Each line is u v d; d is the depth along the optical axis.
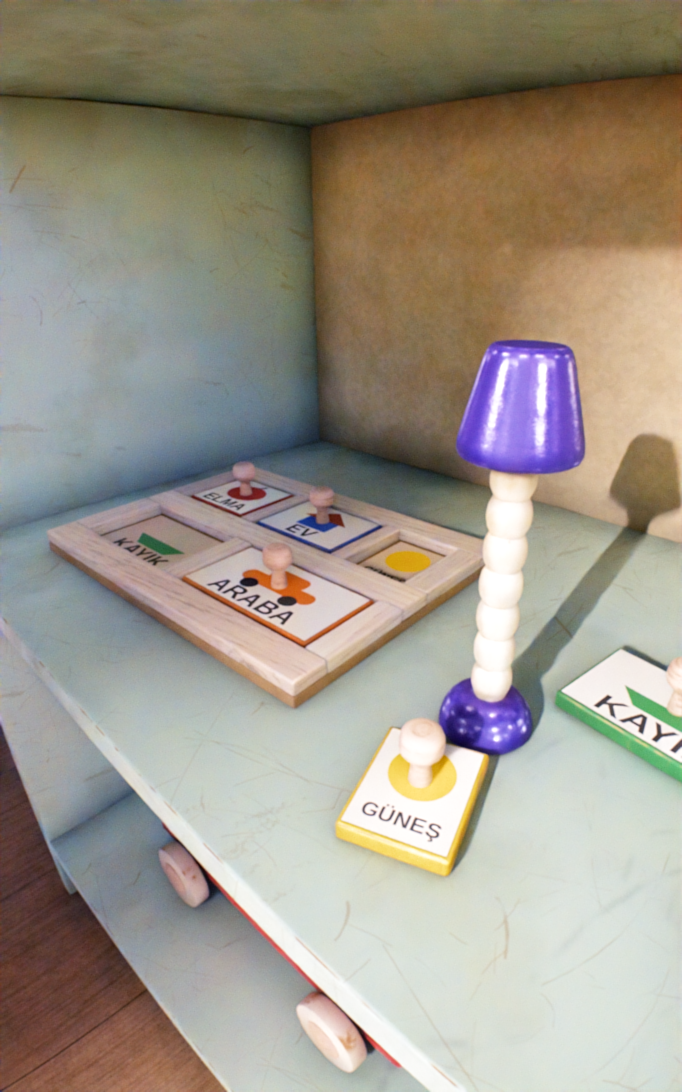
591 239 0.424
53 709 0.550
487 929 0.189
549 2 0.257
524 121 0.427
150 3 0.253
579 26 0.285
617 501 0.474
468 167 0.470
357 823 0.218
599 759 0.256
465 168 0.472
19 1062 0.461
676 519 0.446
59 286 0.450
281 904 0.198
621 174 0.395
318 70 0.378
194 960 0.482
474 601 0.374
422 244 0.523
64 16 0.256
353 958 0.181
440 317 0.535
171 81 0.389
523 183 0.444
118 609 0.366
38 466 0.480
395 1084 0.398
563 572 0.407
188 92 0.420
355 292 0.593
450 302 0.523
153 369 0.528
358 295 0.591
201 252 0.527
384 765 0.244
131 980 0.543
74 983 0.535
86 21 0.267
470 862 0.213
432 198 0.502
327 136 0.555
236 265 0.556
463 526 0.475
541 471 0.205
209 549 0.404
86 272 0.461
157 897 0.535
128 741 0.267
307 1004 0.405
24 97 0.388
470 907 0.197
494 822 0.228
